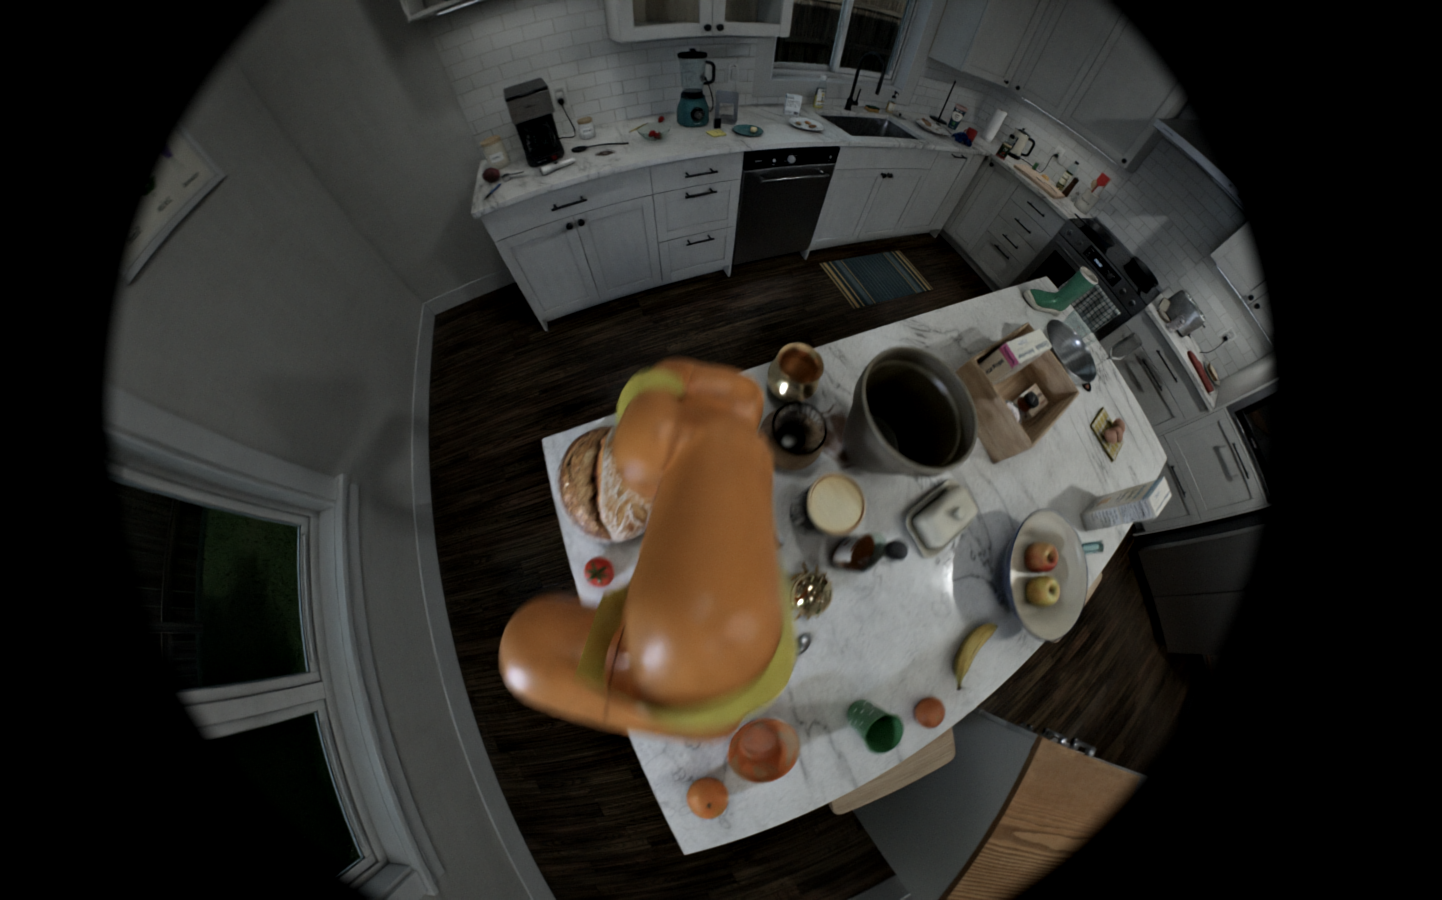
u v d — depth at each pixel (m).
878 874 0.669
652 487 0.220
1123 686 0.845
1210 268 0.697
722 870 0.761
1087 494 0.608
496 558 1.416
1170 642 0.784
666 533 0.156
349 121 0.869
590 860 0.774
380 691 0.732
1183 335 0.887
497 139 1.183
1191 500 0.850
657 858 0.796
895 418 0.684
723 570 0.130
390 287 1.605
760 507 0.177
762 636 0.115
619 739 1.075
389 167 1.162
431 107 1.035
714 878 0.739
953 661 0.486
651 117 1.500
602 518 0.558
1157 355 1.007
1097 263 1.217
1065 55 0.854
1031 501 0.617
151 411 0.284
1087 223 1.219
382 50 0.707
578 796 0.936
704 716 0.113
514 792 0.917
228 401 0.543
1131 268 1.133
